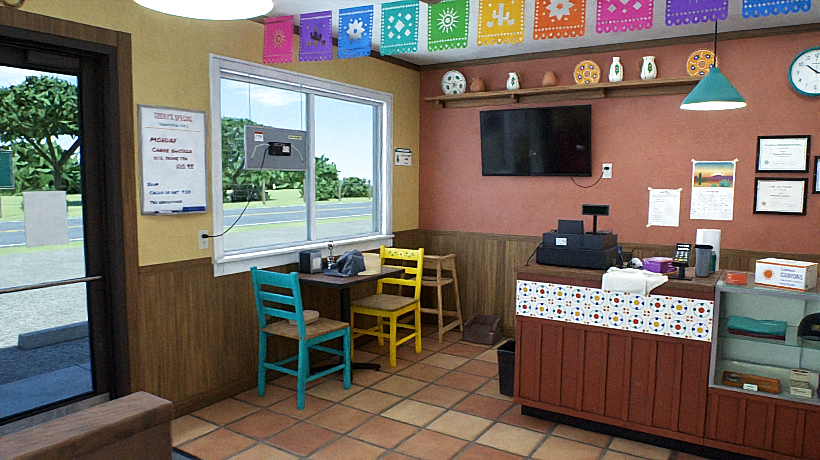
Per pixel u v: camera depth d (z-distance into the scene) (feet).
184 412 10.953
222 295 11.602
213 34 11.029
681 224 13.801
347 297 13.232
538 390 10.703
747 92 12.798
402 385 12.689
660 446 9.735
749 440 8.819
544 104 15.450
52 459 2.532
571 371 10.347
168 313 10.551
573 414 10.347
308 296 13.818
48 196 8.975
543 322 10.531
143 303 10.103
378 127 16.169
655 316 9.448
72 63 8.947
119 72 9.447
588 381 10.187
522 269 10.615
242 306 12.071
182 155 10.580
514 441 9.985
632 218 14.426
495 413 11.196
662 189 13.975
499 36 9.345
